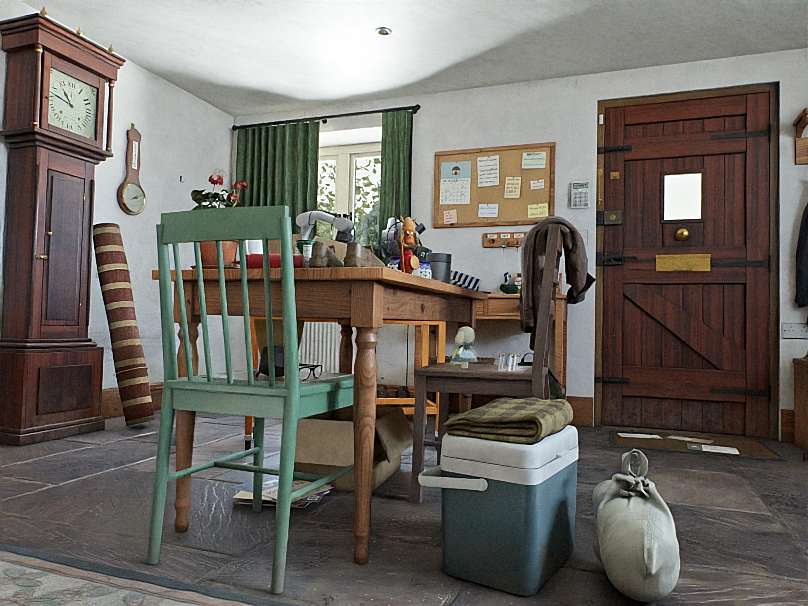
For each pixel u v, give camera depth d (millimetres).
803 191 3273
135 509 1867
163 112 3924
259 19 3117
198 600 1246
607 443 3102
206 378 1548
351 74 3784
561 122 3748
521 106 3841
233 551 1544
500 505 1352
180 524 1669
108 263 3278
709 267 3443
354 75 3798
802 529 1819
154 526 1457
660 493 2181
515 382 1930
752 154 3394
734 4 2871
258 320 1688
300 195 4302
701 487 2276
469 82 3867
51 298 2926
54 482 2144
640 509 1323
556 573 1455
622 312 3604
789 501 2115
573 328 3671
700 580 1433
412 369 4028
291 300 1344
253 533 1677
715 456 2839
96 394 3125
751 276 3370
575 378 3654
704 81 3470
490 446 1372
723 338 3409
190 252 4182
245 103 4333
